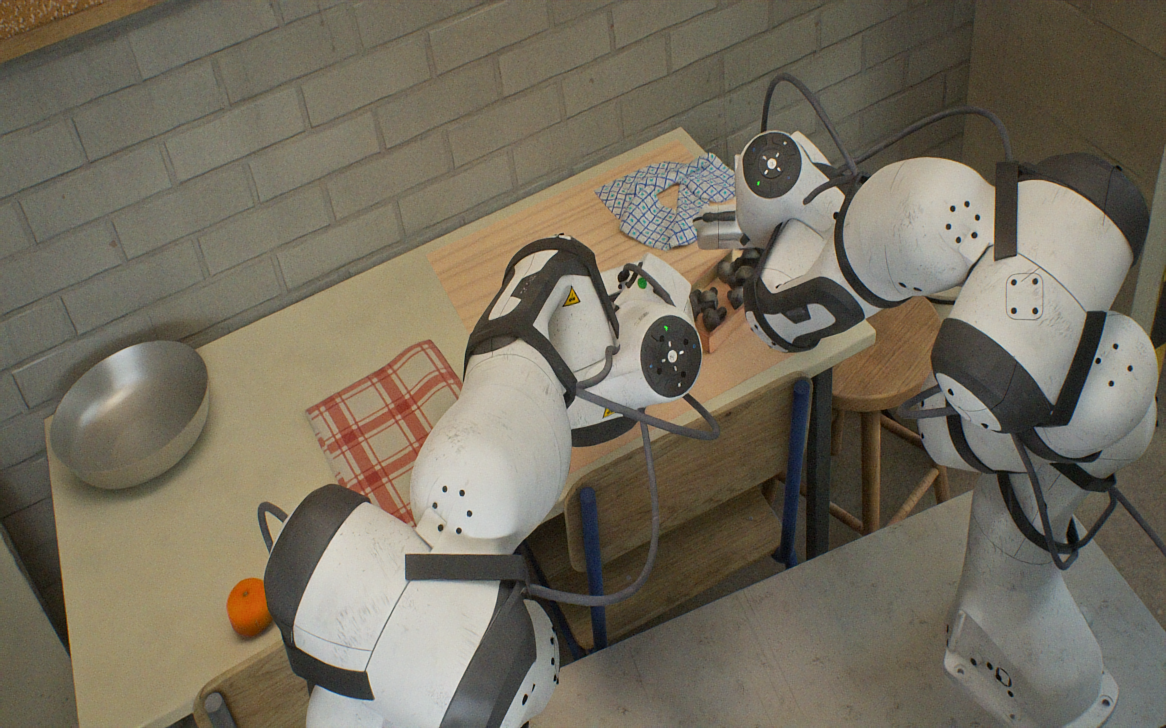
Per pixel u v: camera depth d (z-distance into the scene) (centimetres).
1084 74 211.4
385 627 80.7
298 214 187.6
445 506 85.0
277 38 172.4
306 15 172.8
